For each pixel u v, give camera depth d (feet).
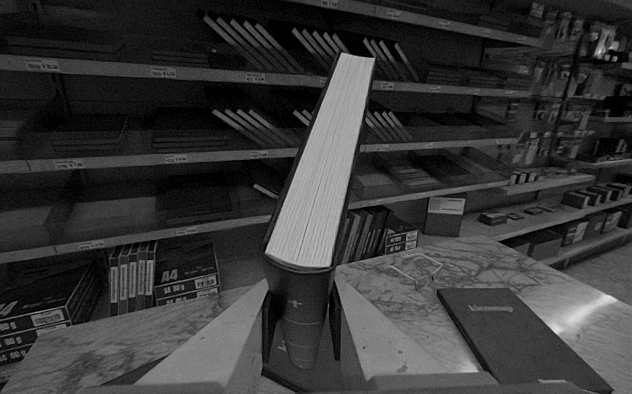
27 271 3.351
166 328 2.131
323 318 0.369
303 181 0.309
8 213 2.905
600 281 7.285
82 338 2.022
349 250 4.266
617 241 9.136
